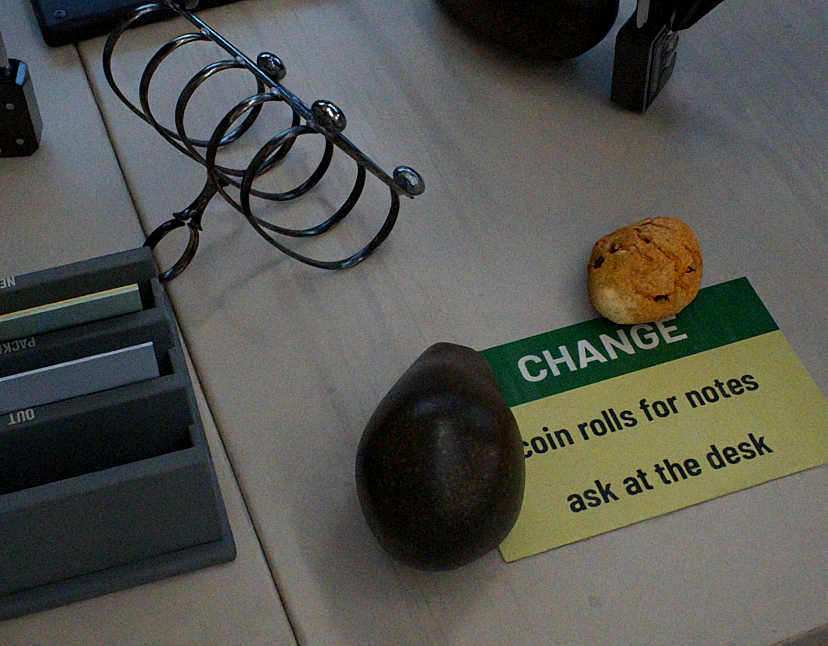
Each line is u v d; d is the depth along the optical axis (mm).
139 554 577
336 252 693
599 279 647
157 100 762
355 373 647
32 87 724
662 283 640
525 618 570
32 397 566
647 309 643
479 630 568
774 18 793
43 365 605
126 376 573
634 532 594
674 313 652
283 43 788
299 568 586
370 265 687
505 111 751
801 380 638
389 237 698
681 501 601
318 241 697
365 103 757
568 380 641
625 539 592
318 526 599
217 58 782
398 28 794
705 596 575
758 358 646
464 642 565
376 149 735
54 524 548
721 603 572
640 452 617
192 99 762
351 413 634
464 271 683
